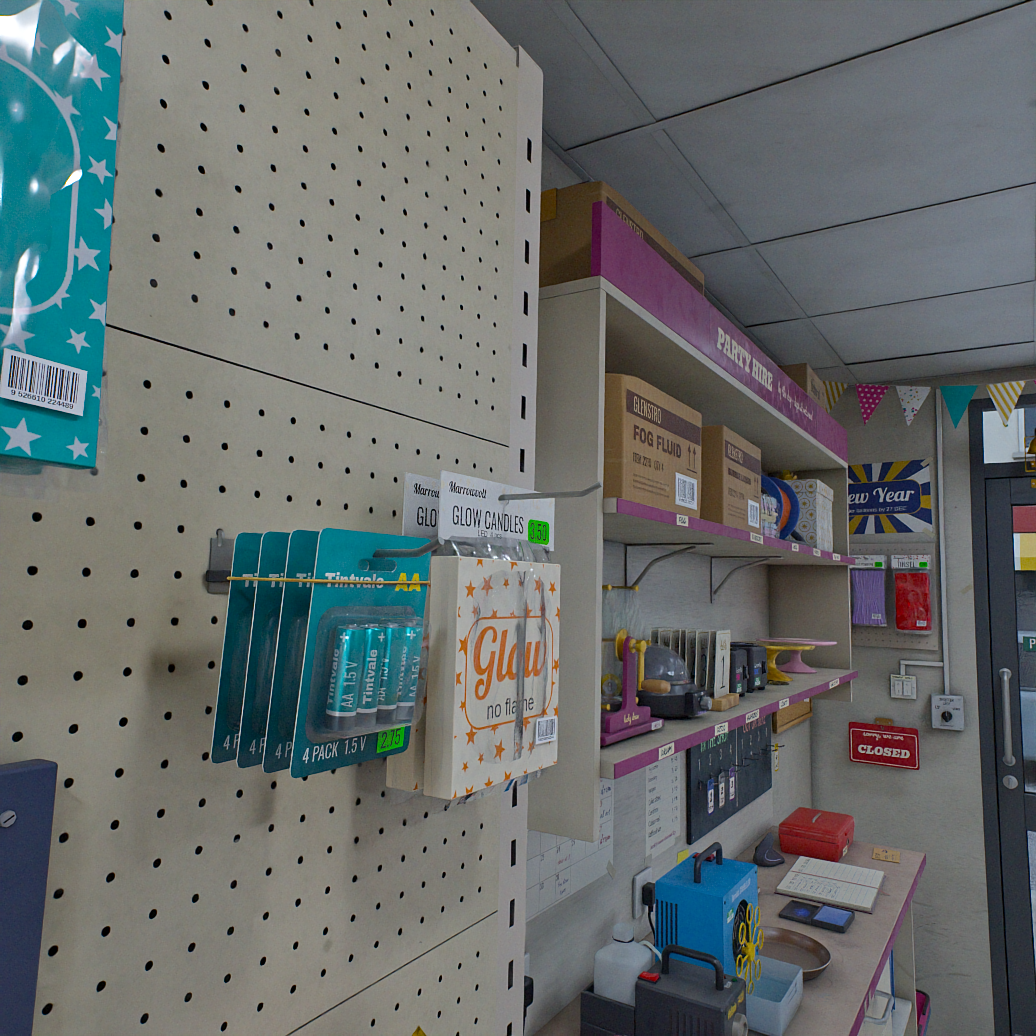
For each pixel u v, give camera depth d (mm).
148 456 429
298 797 509
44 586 383
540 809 1089
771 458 2459
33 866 357
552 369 1144
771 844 2274
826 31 1250
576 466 1109
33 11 312
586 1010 1336
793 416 2031
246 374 485
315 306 534
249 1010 474
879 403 3236
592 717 1061
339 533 391
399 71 616
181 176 453
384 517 584
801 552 1968
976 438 3046
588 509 1092
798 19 1226
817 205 1791
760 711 1627
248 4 497
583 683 1072
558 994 1449
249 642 424
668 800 1910
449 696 515
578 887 1523
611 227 1151
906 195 1743
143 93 435
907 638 3093
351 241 565
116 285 418
